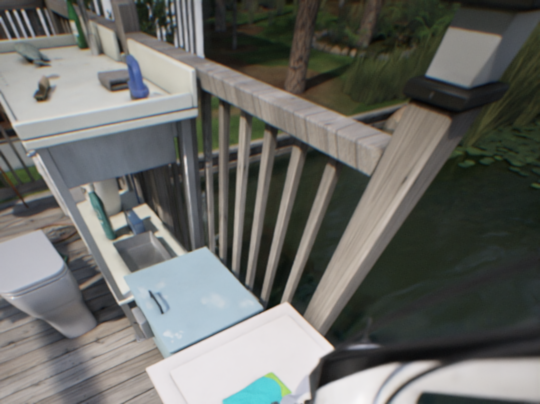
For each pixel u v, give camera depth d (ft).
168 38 11.265
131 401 4.042
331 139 1.471
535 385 0.315
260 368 2.065
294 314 2.426
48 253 3.480
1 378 4.253
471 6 0.870
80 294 3.911
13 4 4.600
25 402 4.029
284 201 2.104
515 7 0.774
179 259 3.263
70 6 3.193
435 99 1.018
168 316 2.768
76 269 5.663
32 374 4.293
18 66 3.014
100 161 2.377
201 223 3.801
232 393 1.950
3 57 3.242
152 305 2.851
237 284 3.029
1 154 6.026
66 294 3.620
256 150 12.337
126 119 2.103
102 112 1.996
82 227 2.650
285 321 2.321
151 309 2.820
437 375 0.431
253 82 1.908
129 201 5.132
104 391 4.167
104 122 2.048
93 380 4.235
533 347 0.262
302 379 2.014
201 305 2.853
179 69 2.181
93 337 4.696
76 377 4.262
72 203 2.436
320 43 18.908
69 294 3.659
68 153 2.216
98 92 2.508
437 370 0.348
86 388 4.159
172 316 2.768
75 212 2.508
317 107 1.625
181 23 14.315
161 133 2.450
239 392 1.929
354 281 1.909
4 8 4.586
